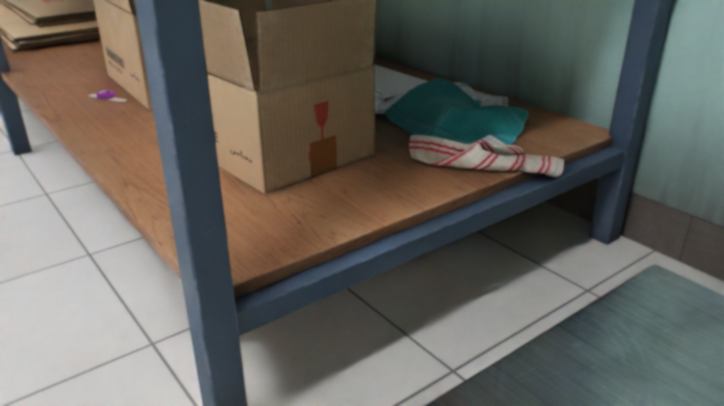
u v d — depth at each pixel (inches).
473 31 50.95
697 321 31.50
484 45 50.44
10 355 34.16
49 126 43.54
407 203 32.83
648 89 39.24
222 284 24.44
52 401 31.14
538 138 40.86
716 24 36.05
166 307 37.90
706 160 38.77
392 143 40.22
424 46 56.08
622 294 33.56
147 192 34.13
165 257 28.91
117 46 48.87
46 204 49.94
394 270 41.34
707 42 36.73
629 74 38.91
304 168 35.07
